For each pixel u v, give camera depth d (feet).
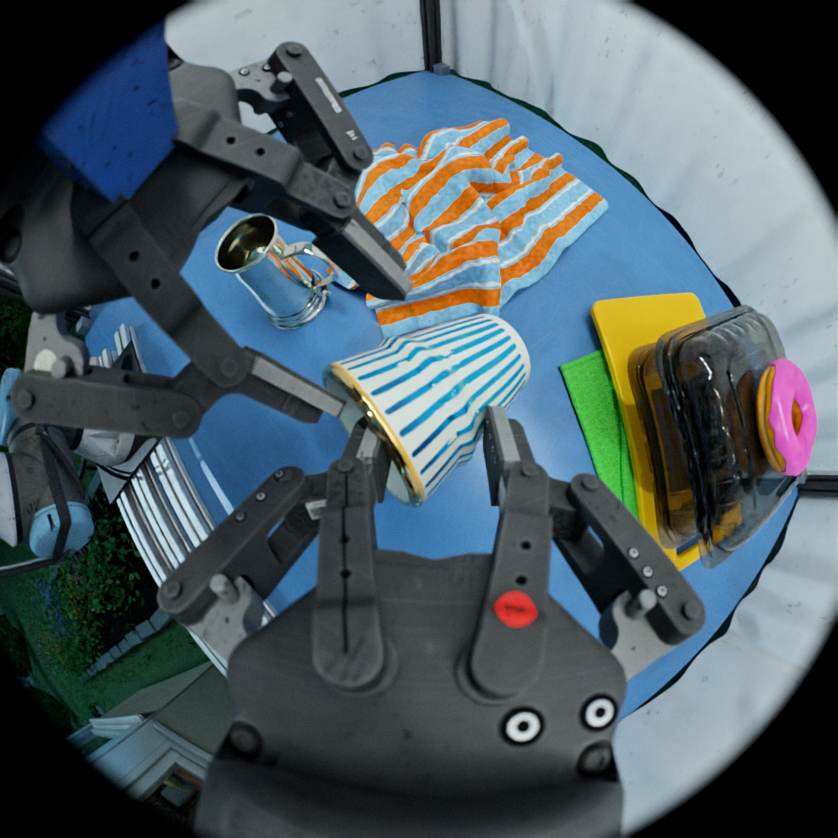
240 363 0.251
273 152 0.183
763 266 0.723
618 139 0.982
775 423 0.399
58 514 0.469
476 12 0.683
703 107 0.382
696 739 0.382
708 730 0.375
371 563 0.197
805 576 0.484
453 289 1.049
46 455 0.508
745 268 0.841
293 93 0.181
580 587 0.976
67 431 0.708
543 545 0.200
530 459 0.331
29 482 0.402
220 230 1.262
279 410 0.310
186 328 0.207
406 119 1.267
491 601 0.168
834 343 0.411
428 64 1.276
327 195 0.248
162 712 1.704
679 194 0.939
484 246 0.924
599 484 0.267
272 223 0.782
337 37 0.867
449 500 1.051
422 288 0.988
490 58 1.062
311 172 0.227
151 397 0.201
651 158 0.928
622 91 0.709
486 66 1.154
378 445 0.343
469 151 0.922
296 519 0.300
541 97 1.142
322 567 0.194
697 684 0.696
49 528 0.426
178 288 0.180
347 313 1.147
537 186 1.004
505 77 1.122
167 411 0.214
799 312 0.581
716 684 0.578
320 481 0.314
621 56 0.488
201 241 1.267
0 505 0.270
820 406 0.626
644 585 0.172
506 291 1.073
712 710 0.469
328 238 0.299
